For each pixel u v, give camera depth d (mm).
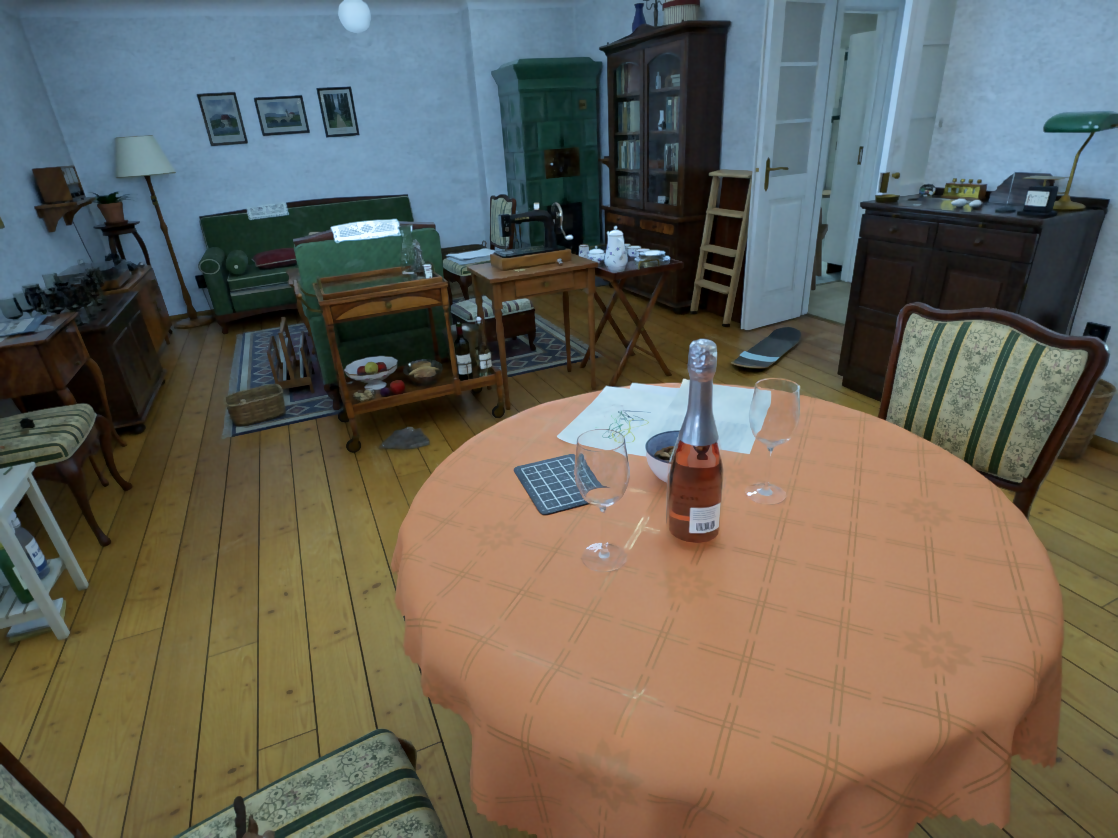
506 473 1176
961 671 698
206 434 3242
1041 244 2254
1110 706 1470
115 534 2431
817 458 1153
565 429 1313
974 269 2460
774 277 4154
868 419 1267
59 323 2700
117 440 3141
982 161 2730
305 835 867
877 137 4681
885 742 623
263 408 3298
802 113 3765
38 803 742
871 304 2955
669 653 754
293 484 2707
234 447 3079
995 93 2613
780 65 3532
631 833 650
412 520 1045
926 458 1125
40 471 2181
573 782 677
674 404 1407
